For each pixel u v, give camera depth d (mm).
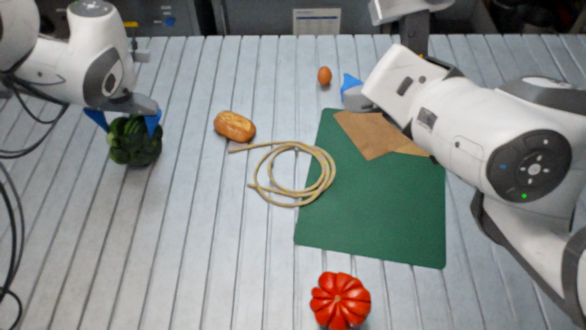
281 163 1035
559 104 378
